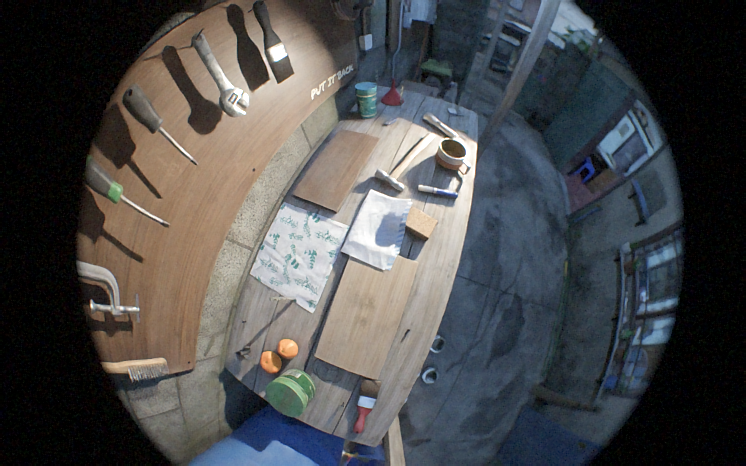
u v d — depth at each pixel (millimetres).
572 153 1268
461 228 502
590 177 1476
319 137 579
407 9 408
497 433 756
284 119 360
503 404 885
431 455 744
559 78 856
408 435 857
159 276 144
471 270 1275
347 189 523
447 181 550
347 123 639
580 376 496
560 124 1352
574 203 1508
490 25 2917
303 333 415
